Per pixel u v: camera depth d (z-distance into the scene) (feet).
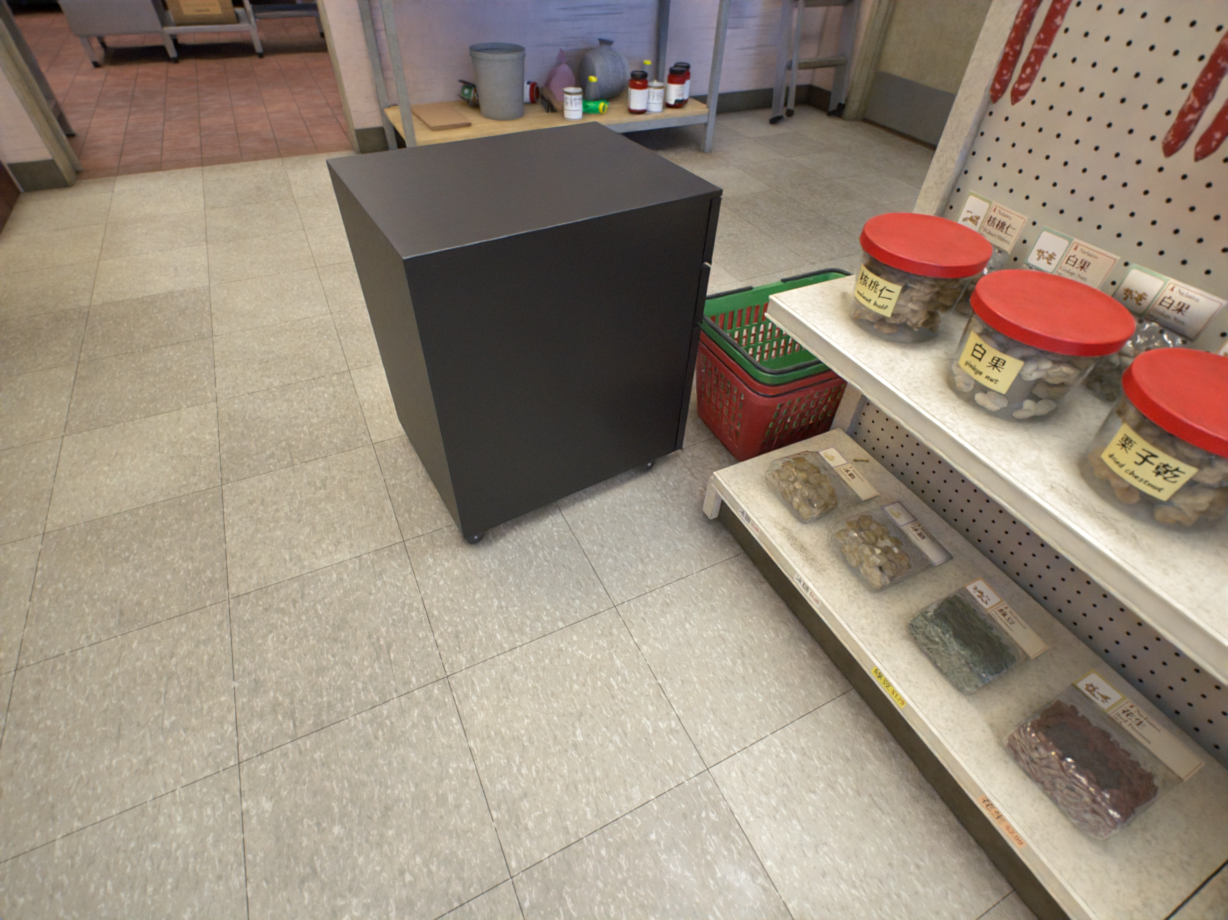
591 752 2.965
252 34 12.393
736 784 2.884
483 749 2.958
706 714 3.119
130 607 3.442
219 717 3.023
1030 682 2.817
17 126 7.082
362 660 3.264
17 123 7.066
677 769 2.923
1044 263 2.508
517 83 8.003
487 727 3.034
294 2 17.650
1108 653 2.944
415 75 8.526
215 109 10.105
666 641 3.408
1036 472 2.117
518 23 8.685
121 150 8.594
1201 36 2.041
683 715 3.112
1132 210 2.349
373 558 3.741
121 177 7.895
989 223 2.681
